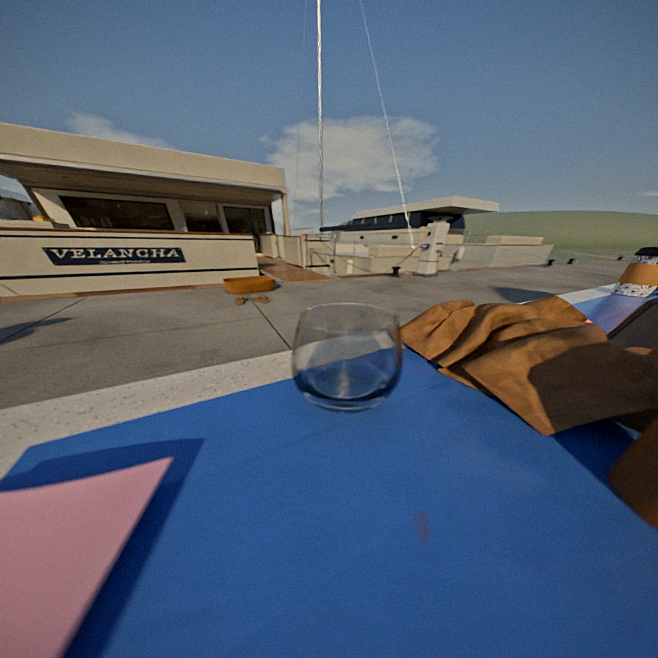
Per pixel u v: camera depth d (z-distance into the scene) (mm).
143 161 4343
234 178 5102
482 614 78
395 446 142
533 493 116
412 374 219
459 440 147
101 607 78
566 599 82
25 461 129
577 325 172
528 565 90
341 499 112
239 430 152
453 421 162
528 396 162
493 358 174
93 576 76
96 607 78
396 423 160
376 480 121
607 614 79
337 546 95
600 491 118
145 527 100
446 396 189
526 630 75
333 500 112
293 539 97
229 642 72
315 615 77
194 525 101
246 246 3854
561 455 138
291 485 118
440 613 78
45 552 76
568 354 145
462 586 84
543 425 153
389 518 105
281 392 190
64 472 123
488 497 114
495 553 94
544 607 80
